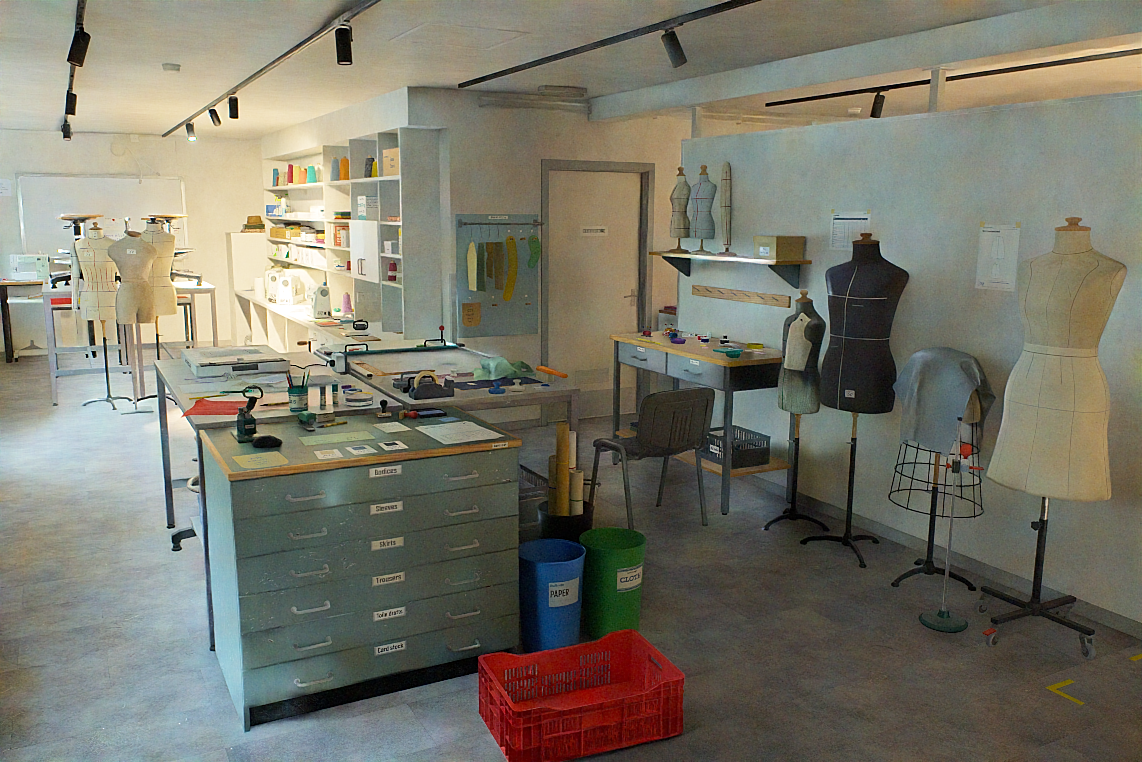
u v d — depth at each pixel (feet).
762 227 18.954
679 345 19.273
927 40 14.845
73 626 12.908
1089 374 11.755
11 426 24.658
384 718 10.632
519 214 23.790
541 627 11.996
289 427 11.763
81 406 27.205
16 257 34.908
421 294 23.656
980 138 14.365
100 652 12.159
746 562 15.461
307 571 10.296
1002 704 11.039
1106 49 16.461
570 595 11.974
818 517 17.779
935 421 13.936
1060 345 11.867
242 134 36.691
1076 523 13.468
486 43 16.281
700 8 13.404
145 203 37.327
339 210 29.793
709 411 16.658
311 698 10.727
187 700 10.989
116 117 30.195
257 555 10.032
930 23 14.334
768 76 18.160
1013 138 13.874
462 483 11.009
